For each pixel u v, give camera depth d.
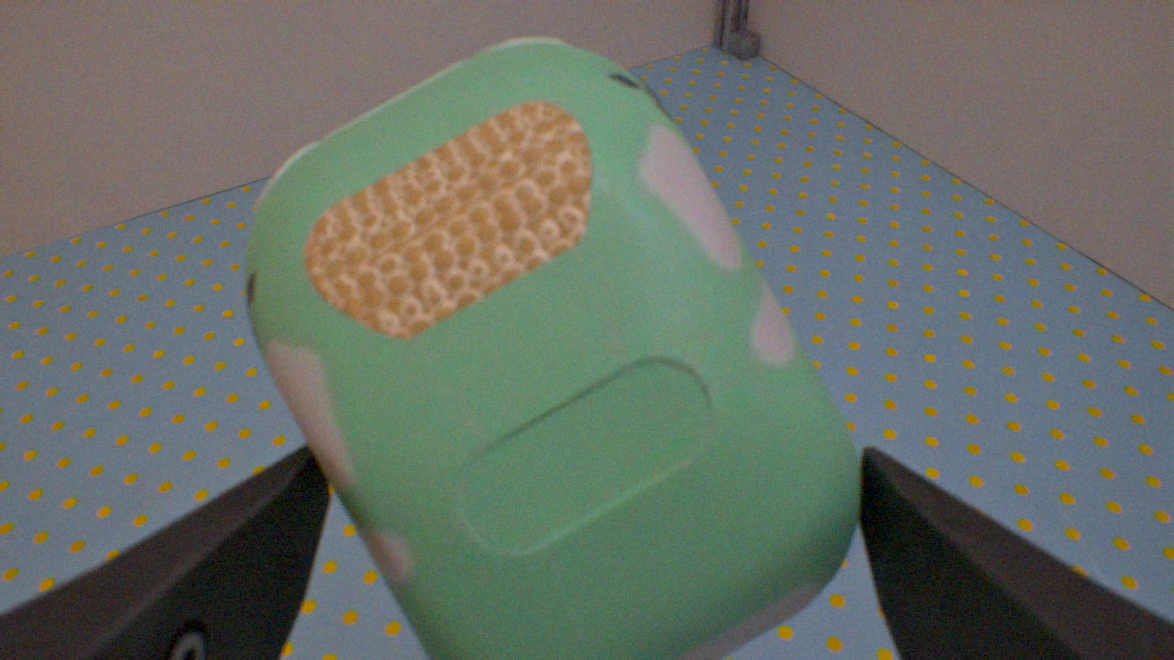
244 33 0.557
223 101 0.576
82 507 0.419
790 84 0.701
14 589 0.387
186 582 0.089
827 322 0.497
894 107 0.625
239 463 0.435
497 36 0.648
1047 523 0.396
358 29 0.592
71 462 0.439
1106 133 0.493
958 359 0.473
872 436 0.436
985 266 0.529
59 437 0.451
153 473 0.432
